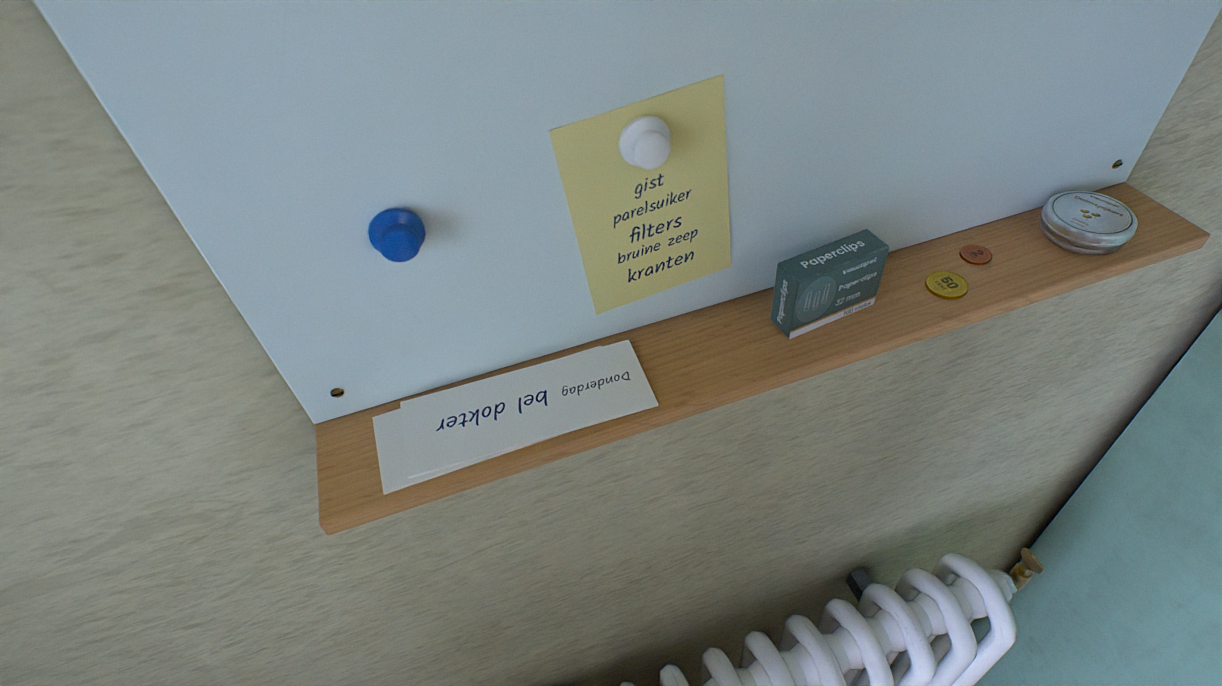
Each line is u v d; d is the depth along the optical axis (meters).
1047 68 0.378
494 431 0.361
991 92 0.376
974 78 0.365
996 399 0.657
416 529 0.484
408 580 0.526
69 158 0.251
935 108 0.371
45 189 0.255
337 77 0.259
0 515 0.352
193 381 0.336
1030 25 0.354
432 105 0.278
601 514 0.555
